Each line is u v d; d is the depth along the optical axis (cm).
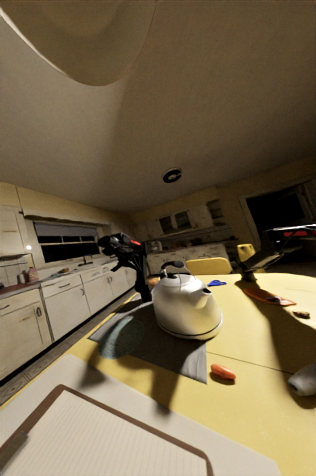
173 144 125.7
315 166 199.1
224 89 85.5
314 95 101.2
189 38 61.0
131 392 21.2
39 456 15.7
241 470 12.6
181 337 31.9
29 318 101.0
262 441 14.8
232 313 38.9
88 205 235.1
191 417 17.9
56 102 76.2
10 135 90.1
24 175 131.1
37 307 106.8
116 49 33.6
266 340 27.7
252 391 19.5
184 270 262.6
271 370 21.9
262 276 63.1
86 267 204.9
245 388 20.1
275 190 226.4
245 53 69.8
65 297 127.9
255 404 18.0
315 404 17.0
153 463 13.7
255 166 202.1
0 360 83.1
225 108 98.7
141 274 60.5
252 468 12.6
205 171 189.5
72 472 14.1
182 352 28.5
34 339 99.9
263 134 134.3
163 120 99.3
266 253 43.7
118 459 14.4
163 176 178.0
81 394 22.1
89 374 25.8
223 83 81.9
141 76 71.5
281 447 14.2
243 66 75.2
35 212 153.0
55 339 110.8
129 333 38.0
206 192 254.8
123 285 210.2
